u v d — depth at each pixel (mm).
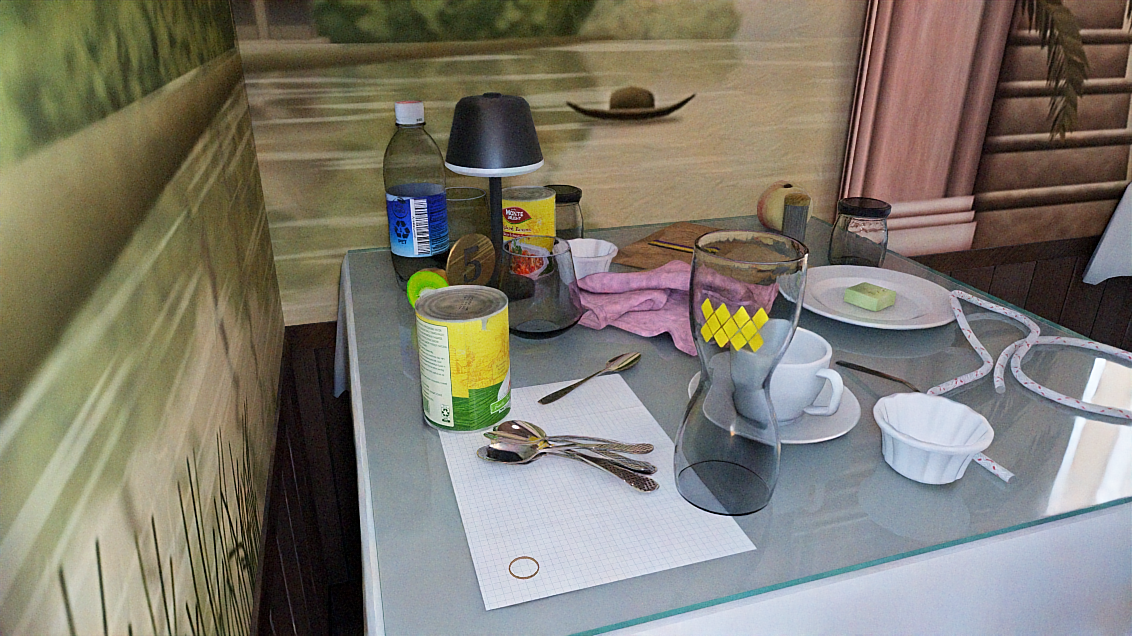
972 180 1421
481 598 442
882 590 465
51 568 255
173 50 556
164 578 380
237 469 612
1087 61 1394
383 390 676
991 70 1336
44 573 249
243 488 628
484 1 1035
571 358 738
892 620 480
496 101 771
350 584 1339
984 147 1399
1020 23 1316
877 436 608
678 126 1195
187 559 428
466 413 590
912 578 471
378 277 950
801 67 1221
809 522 507
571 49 1097
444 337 564
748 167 1263
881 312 820
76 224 316
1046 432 614
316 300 1126
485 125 765
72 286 304
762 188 1287
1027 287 1576
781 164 1280
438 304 592
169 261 468
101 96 371
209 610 465
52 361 276
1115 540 523
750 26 1167
